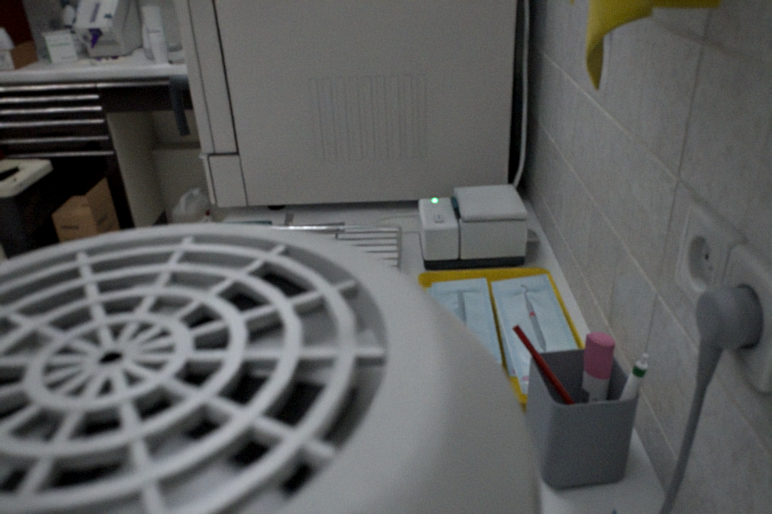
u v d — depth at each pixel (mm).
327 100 1052
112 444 133
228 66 1029
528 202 1155
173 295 186
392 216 1118
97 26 2521
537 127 1072
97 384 152
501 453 149
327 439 141
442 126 1070
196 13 995
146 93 2526
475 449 141
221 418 143
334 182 1122
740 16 423
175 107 1109
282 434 134
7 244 2501
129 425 139
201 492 134
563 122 898
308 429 134
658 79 561
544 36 998
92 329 172
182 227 230
